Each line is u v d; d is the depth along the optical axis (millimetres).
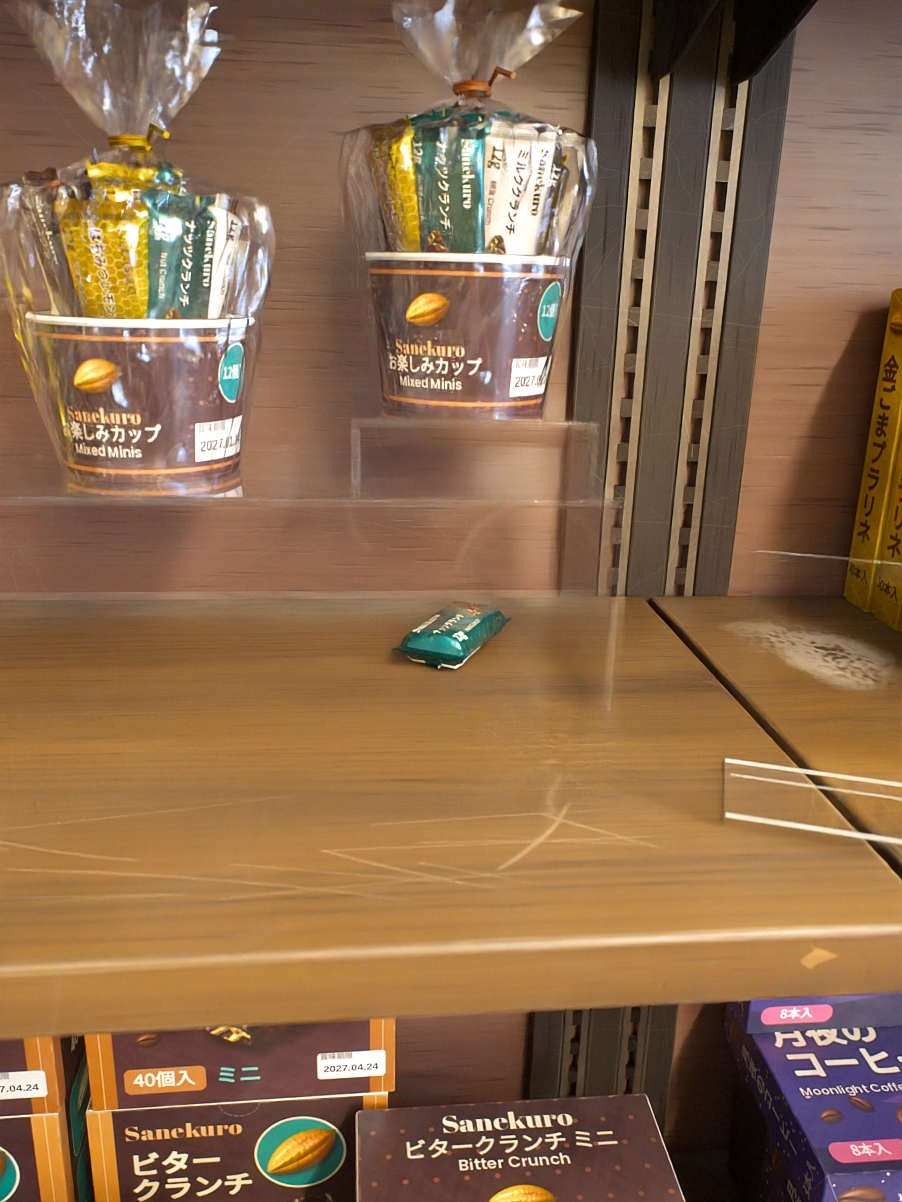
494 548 593
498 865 319
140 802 350
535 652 502
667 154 523
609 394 560
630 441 571
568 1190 505
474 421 568
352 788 364
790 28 447
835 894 309
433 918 292
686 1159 753
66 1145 559
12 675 456
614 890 308
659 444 572
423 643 472
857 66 530
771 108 522
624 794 365
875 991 301
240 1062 544
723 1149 763
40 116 498
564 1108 554
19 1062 529
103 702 430
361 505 577
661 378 560
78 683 449
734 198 535
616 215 530
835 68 529
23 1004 271
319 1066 551
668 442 573
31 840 326
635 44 505
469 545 591
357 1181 507
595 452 570
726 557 599
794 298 565
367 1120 543
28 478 552
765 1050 640
